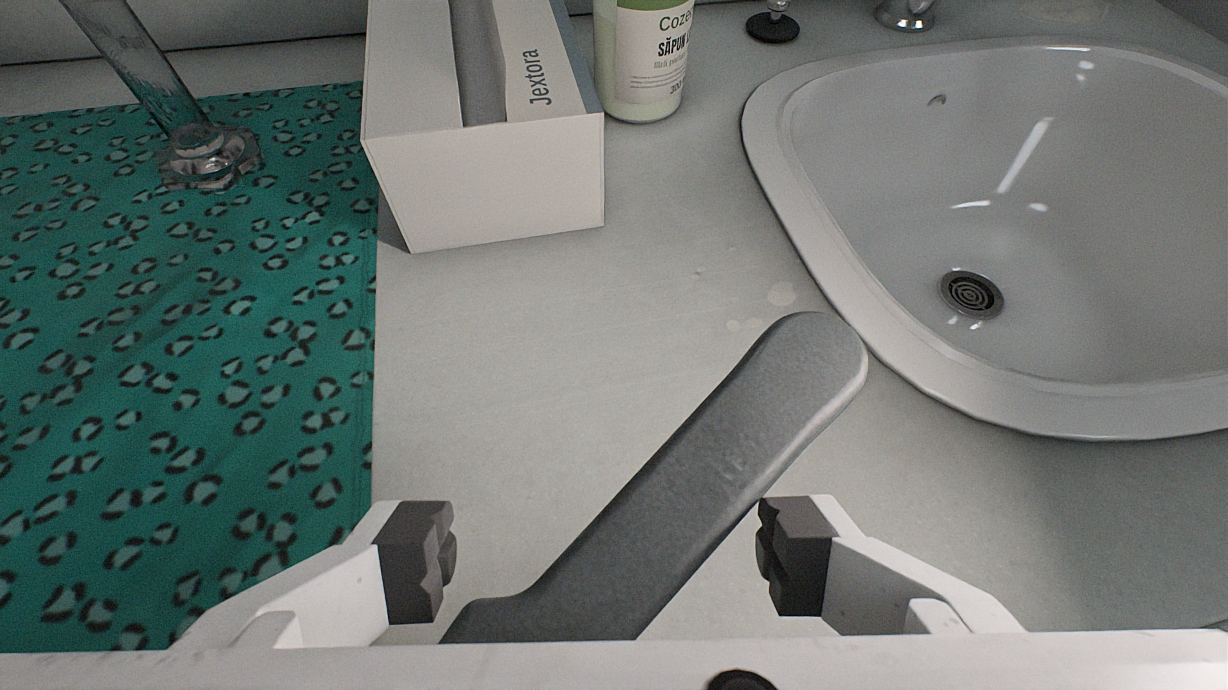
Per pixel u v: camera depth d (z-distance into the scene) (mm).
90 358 260
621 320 282
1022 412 252
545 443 242
